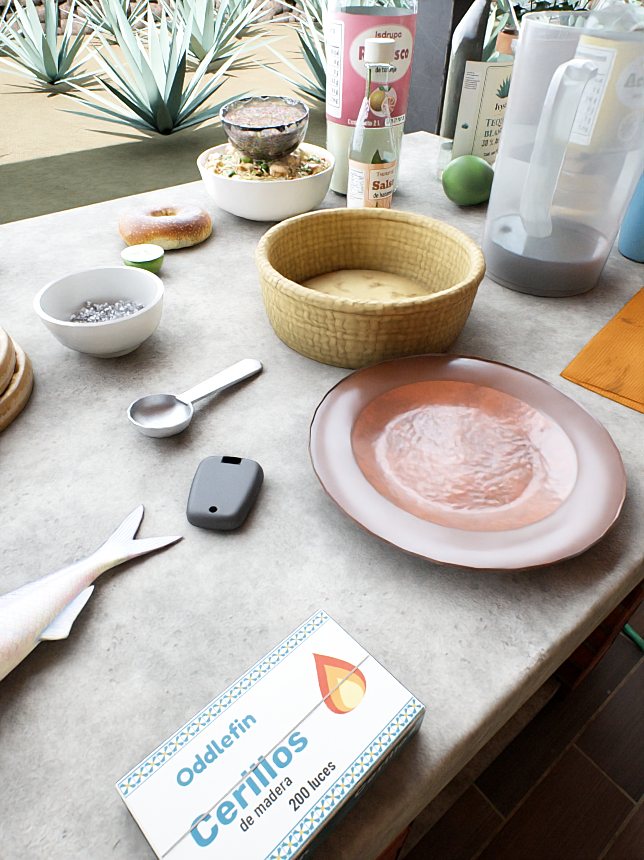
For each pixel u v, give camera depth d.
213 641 0.283
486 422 0.400
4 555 0.319
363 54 0.636
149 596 0.301
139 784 0.216
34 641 0.269
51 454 0.380
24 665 0.272
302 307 0.430
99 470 0.370
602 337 0.499
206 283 0.565
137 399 0.397
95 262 0.596
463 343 0.491
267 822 0.207
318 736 0.230
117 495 0.354
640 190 0.576
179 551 0.323
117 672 0.271
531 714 1.073
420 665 0.276
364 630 0.289
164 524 0.338
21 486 0.358
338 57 0.652
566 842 0.973
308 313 0.431
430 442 0.383
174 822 0.207
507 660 0.278
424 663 0.276
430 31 0.975
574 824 0.993
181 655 0.277
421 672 0.273
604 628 0.975
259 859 0.199
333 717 0.235
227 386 0.428
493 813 1.003
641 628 1.275
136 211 0.625
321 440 0.367
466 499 0.345
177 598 0.301
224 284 0.564
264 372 0.454
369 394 0.405
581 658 1.047
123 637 0.284
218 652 0.279
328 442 0.366
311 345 0.453
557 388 0.410
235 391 0.435
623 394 0.437
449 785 0.981
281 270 0.529
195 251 0.620
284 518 0.343
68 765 0.240
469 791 1.028
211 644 0.282
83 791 0.233
